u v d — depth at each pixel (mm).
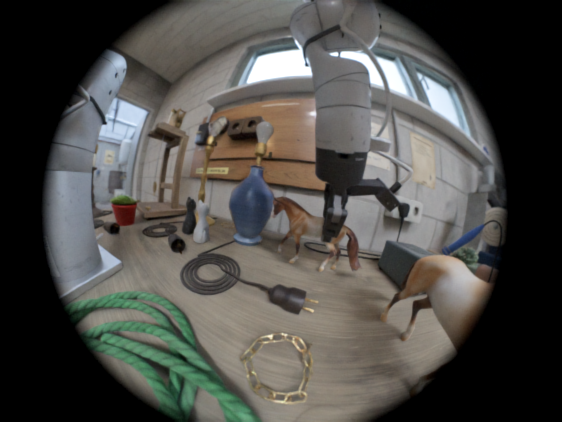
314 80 77
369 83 52
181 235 258
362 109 69
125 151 1011
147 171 893
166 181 702
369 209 342
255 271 197
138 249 134
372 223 341
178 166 364
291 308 105
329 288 165
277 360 53
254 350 59
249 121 377
